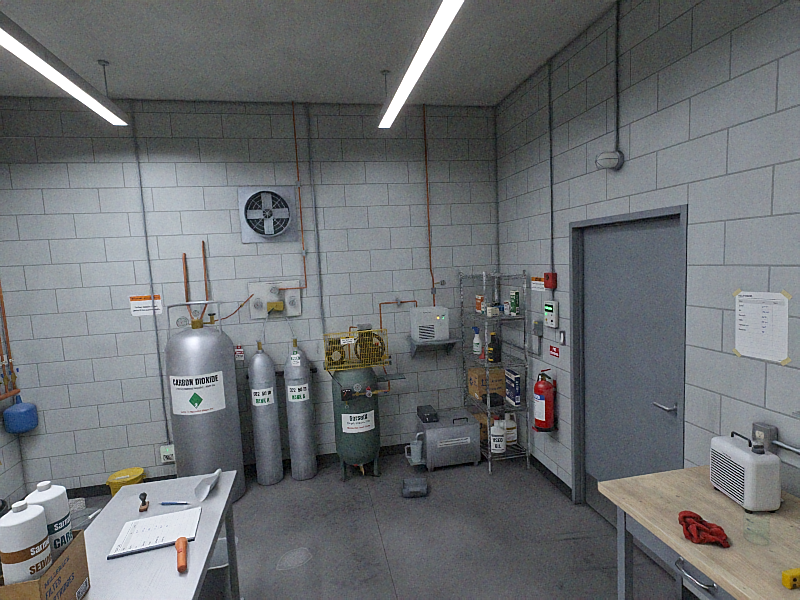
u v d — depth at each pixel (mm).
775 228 1769
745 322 1916
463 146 4160
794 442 1756
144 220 3664
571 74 2997
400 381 4248
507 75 3478
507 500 3410
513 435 4013
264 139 3808
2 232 3493
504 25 2716
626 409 2802
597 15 2660
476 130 4170
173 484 2080
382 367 4200
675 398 2413
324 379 4101
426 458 3895
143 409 3815
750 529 1479
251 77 3276
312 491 3691
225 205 3795
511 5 2502
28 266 3548
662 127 2279
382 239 4088
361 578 2656
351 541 3009
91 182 3581
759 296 1849
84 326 3666
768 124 1769
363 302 4107
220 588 2285
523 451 4105
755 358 1885
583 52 2858
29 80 3160
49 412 3674
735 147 1907
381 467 4052
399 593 2523
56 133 3503
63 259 3592
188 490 2016
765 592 1273
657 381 2531
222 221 3802
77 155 3545
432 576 2643
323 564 2796
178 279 3775
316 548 2955
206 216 3773
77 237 3597
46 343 3623
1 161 3449
